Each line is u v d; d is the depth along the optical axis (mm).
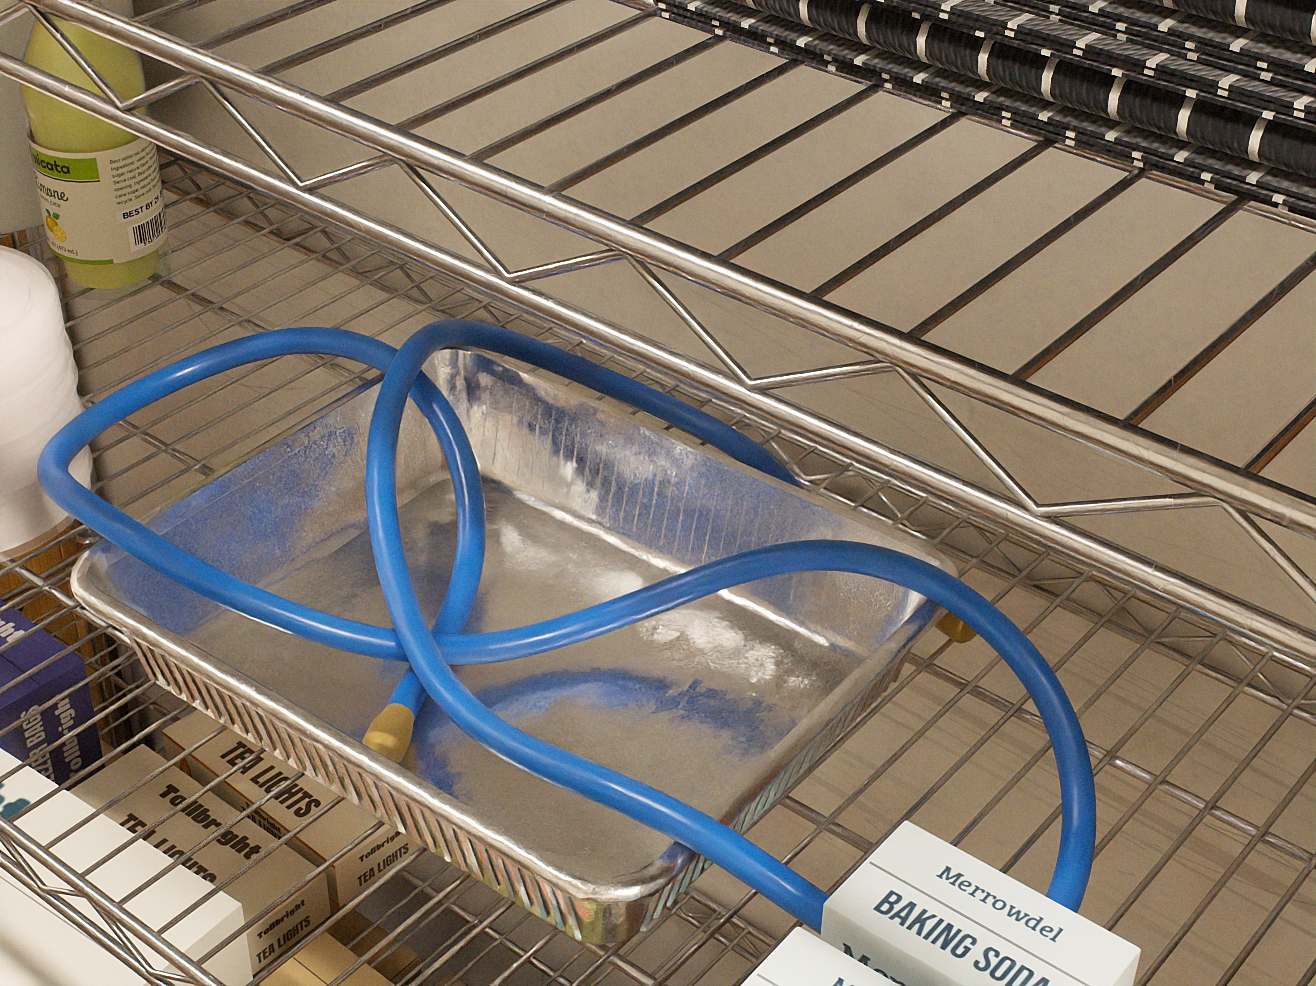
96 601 849
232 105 499
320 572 966
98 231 1149
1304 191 431
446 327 1007
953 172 938
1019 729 1078
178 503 907
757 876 721
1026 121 464
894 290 994
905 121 943
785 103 986
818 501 916
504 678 905
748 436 1112
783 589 938
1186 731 1001
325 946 1223
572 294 1154
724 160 1029
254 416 1440
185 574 863
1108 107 450
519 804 839
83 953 1107
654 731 877
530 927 1515
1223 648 962
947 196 947
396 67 492
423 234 1218
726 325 1083
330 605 946
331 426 973
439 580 963
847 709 809
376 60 1173
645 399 1075
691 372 431
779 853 1268
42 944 1112
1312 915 1003
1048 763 1075
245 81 487
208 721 1409
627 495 981
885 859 663
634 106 1053
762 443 1069
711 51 1001
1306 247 838
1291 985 1034
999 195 927
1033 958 629
